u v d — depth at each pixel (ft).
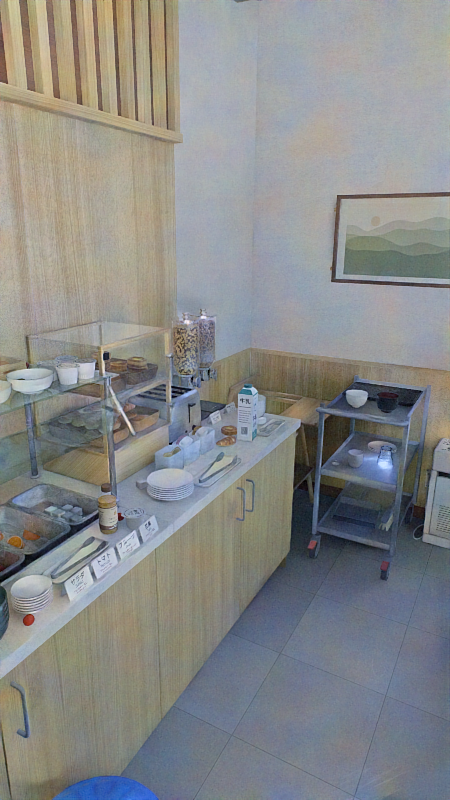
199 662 6.893
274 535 8.676
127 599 5.224
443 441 10.145
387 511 10.028
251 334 12.078
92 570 4.788
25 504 6.155
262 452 7.504
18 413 6.608
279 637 7.964
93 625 4.810
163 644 5.990
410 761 6.139
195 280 9.710
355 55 9.631
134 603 5.344
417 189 9.707
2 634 3.931
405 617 8.400
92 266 7.348
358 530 9.766
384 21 9.285
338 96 9.938
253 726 6.545
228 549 7.159
